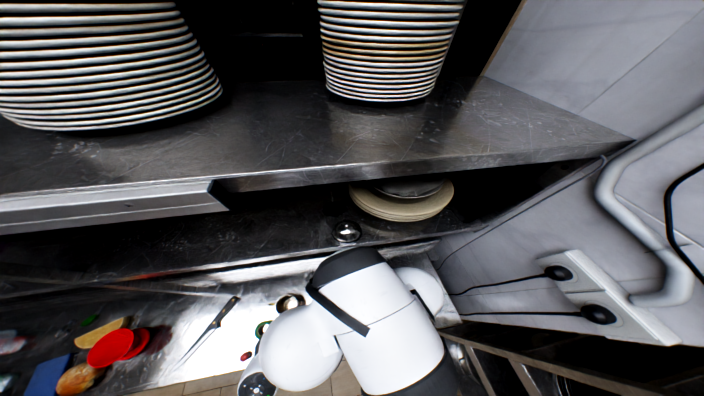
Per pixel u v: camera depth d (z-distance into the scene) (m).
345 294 0.223
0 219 0.191
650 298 0.303
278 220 0.596
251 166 0.228
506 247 0.574
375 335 0.194
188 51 0.267
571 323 0.442
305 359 0.208
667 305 0.290
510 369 0.852
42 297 0.687
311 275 0.872
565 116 0.347
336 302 0.224
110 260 0.497
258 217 0.603
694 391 0.365
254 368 0.392
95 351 0.620
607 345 0.677
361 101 0.376
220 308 0.773
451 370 0.191
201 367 0.651
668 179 0.282
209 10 2.019
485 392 1.079
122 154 0.239
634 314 0.318
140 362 0.656
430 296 0.286
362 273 0.236
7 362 0.649
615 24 0.303
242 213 0.612
